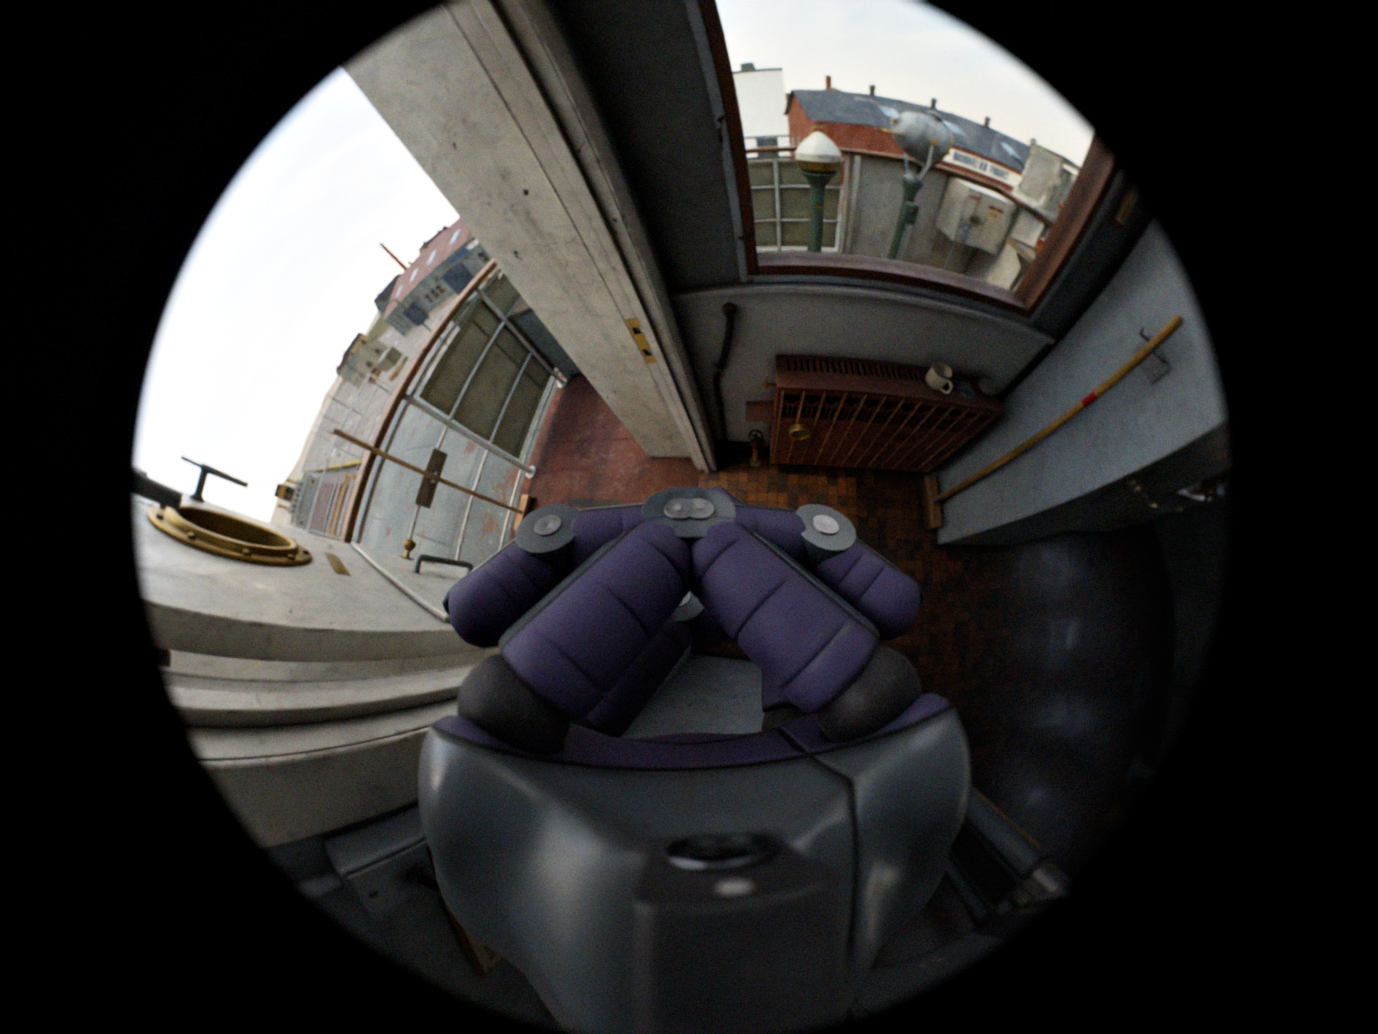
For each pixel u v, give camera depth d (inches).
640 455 66.64
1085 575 25.27
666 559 2.40
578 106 5.87
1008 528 26.72
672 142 10.68
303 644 3.60
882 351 26.94
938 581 41.08
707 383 40.37
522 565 2.29
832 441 40.31
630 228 15.05
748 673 39.19
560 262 20.11
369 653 6.27
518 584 2.19
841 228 62.15
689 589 2.64
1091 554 25.51
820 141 29.69
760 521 2.73
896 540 46.22
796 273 20.84
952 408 25.24
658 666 3.18
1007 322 14.65
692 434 45.23
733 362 35.15
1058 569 29.88
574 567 2.55
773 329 28.45
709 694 29.99
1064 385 12.81
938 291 16.74
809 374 30.23
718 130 9.37
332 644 4.78
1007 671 28.98
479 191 11.34
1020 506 22.15
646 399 43.05
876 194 45.85
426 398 41.61
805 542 2.59
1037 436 17.35
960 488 34.76
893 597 2.03
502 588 2.11
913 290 17.93
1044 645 26.49
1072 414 11.64
